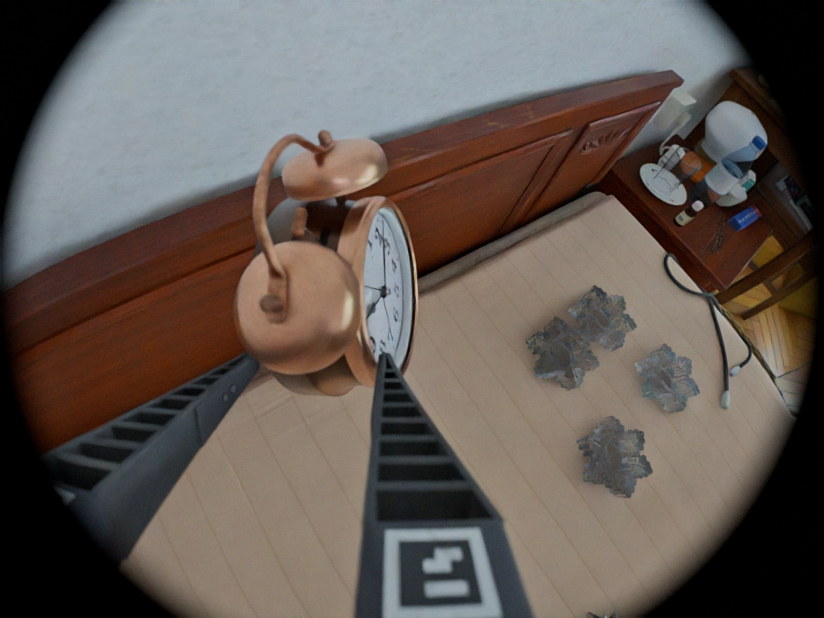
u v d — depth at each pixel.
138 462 0.077
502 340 0.551
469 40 0.326
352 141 0.165
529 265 0.629
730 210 0.846
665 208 0.793
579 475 0.470
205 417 0.110
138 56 0.188
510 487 0.451
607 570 0.412
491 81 0.394
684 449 0.508
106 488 0.065
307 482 0.419
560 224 0.690
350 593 0.368
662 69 0.613
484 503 0.069
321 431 0.449
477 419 0.488
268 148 0.305
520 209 0.636
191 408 0.104
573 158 0.596
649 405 0.536
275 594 0.355
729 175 0.723
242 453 0.421
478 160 0.425
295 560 0.376
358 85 0.303
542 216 0.779
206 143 0.266
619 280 0.648
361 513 0.412
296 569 0.371
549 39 0.384
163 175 0.265
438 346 0.529
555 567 0.409
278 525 0.391
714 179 0.756
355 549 0.392
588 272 0.644
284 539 0.385
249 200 0.291
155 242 0.259
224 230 0.277
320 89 0.285
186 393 0.118
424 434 0.103
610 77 0.534
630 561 0.420
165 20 0.181
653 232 0.814
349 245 0.150
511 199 0.591
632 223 0.729
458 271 0.609
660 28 0.484
